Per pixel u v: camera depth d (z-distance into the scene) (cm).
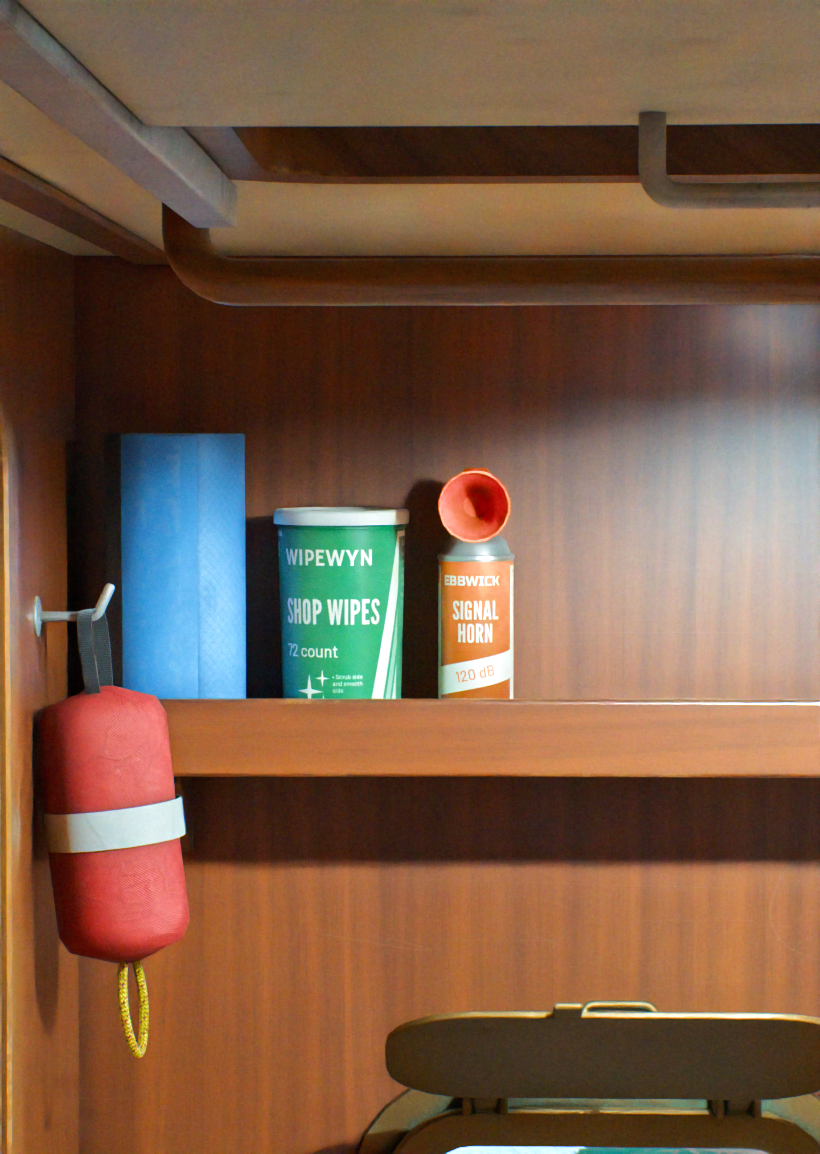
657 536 257.7
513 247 244.3
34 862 232.4
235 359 257.4
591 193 185.1
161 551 244.4
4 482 209.3
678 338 256.6
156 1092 261.4
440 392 257.2
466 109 105.2
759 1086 251.3
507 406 257.2
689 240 235.5
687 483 257.4
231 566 247.3
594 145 156.6
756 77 95.8
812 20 82.2
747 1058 245.2
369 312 256.9
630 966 260.0
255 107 104.6
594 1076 249.6
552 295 173.9
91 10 79.8
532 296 174.0
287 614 247.9
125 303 257.3
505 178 158.2
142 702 230.4
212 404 257.7
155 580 244.6
